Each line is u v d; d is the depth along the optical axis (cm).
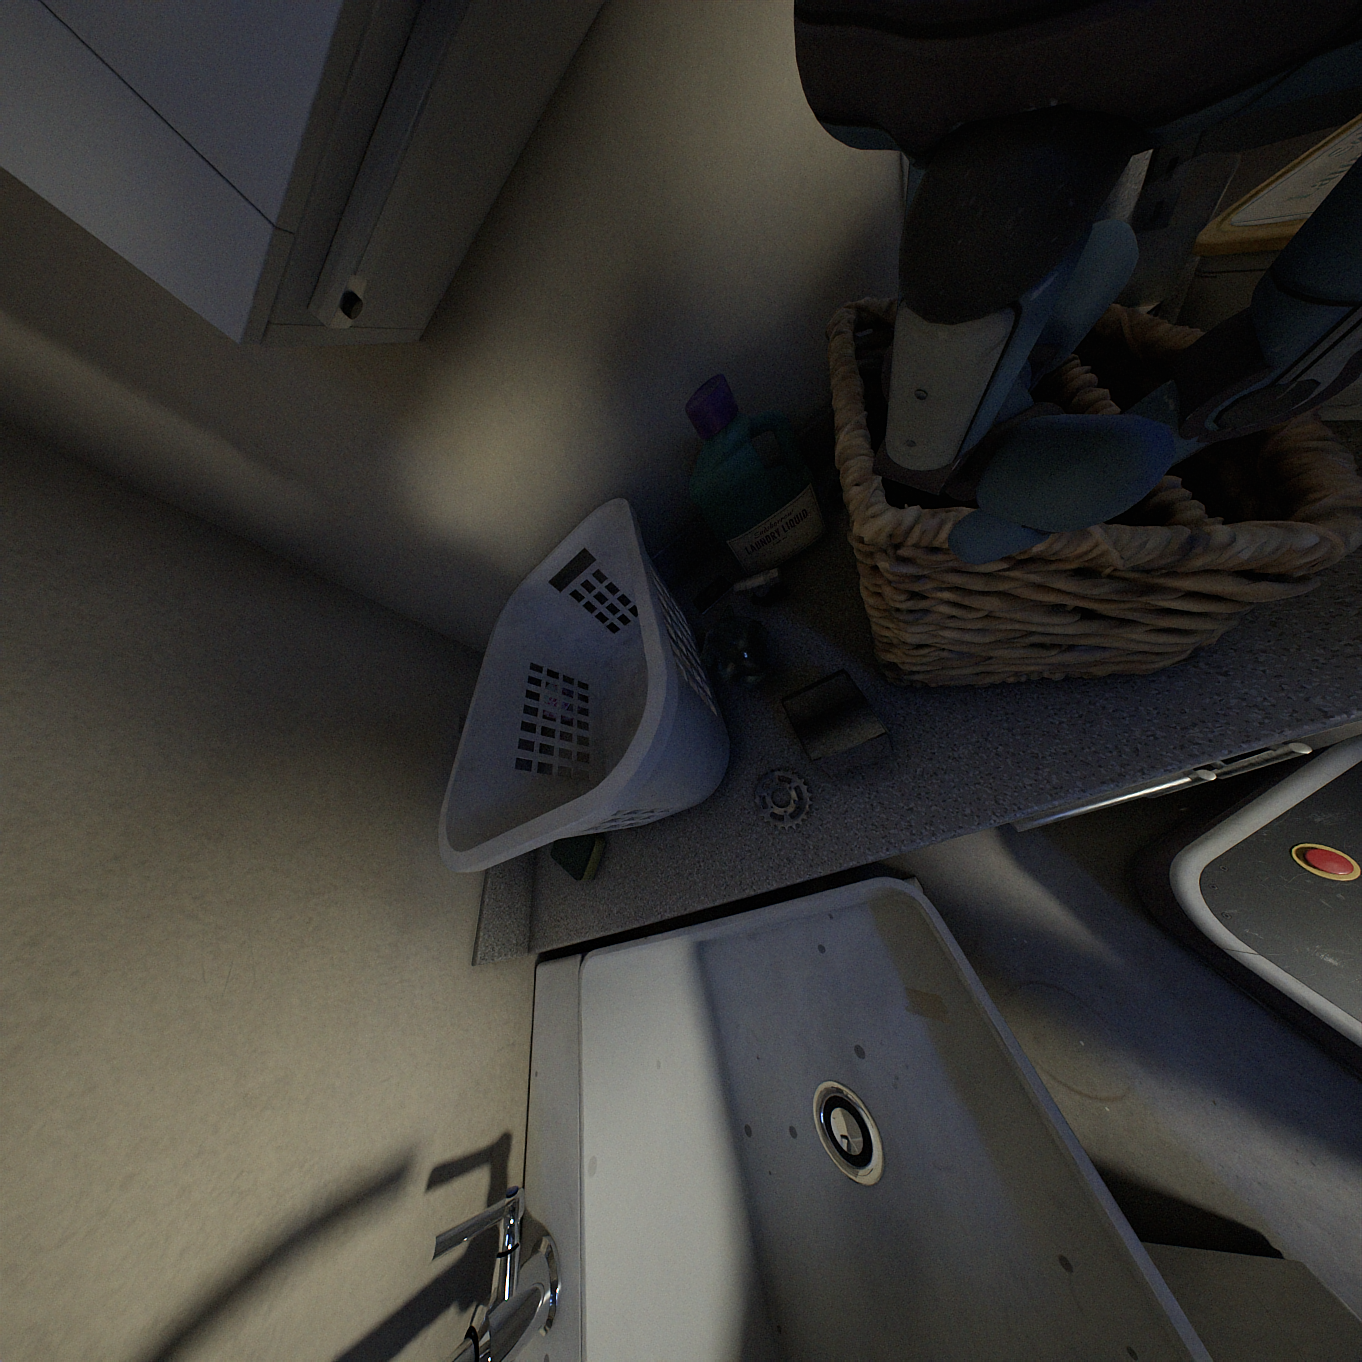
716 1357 33.9
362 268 20.2
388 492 50.7
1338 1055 44.5
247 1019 30.2
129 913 28.5
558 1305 30.5
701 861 40.4
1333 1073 47.4
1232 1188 48.2
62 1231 21.0
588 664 71.6
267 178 14.6
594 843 49.5
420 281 30.5
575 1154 35.8
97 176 13.8
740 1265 40.0
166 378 37.6
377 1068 34.6
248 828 36.4
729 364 46.6
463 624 72.1
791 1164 44.3
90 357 35.3
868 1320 35.5
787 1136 45.7
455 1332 29.8
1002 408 6.9
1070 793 24.5
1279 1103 48.8
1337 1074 47.2
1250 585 15.8
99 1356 20.1
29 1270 19.9
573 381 44.9
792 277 41.0
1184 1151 51.4
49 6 11.4
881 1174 39.3
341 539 54.4
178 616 40.9
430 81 15.9
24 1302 19.4
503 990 47.0
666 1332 32.2
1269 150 39.6
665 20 27.6
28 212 28.6
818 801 35.3
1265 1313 39.0
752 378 48.4
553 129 30.6
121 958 27.2
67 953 25.6
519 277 37.1
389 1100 34.0
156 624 39.0
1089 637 22.1
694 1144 44.0
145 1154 24.0
